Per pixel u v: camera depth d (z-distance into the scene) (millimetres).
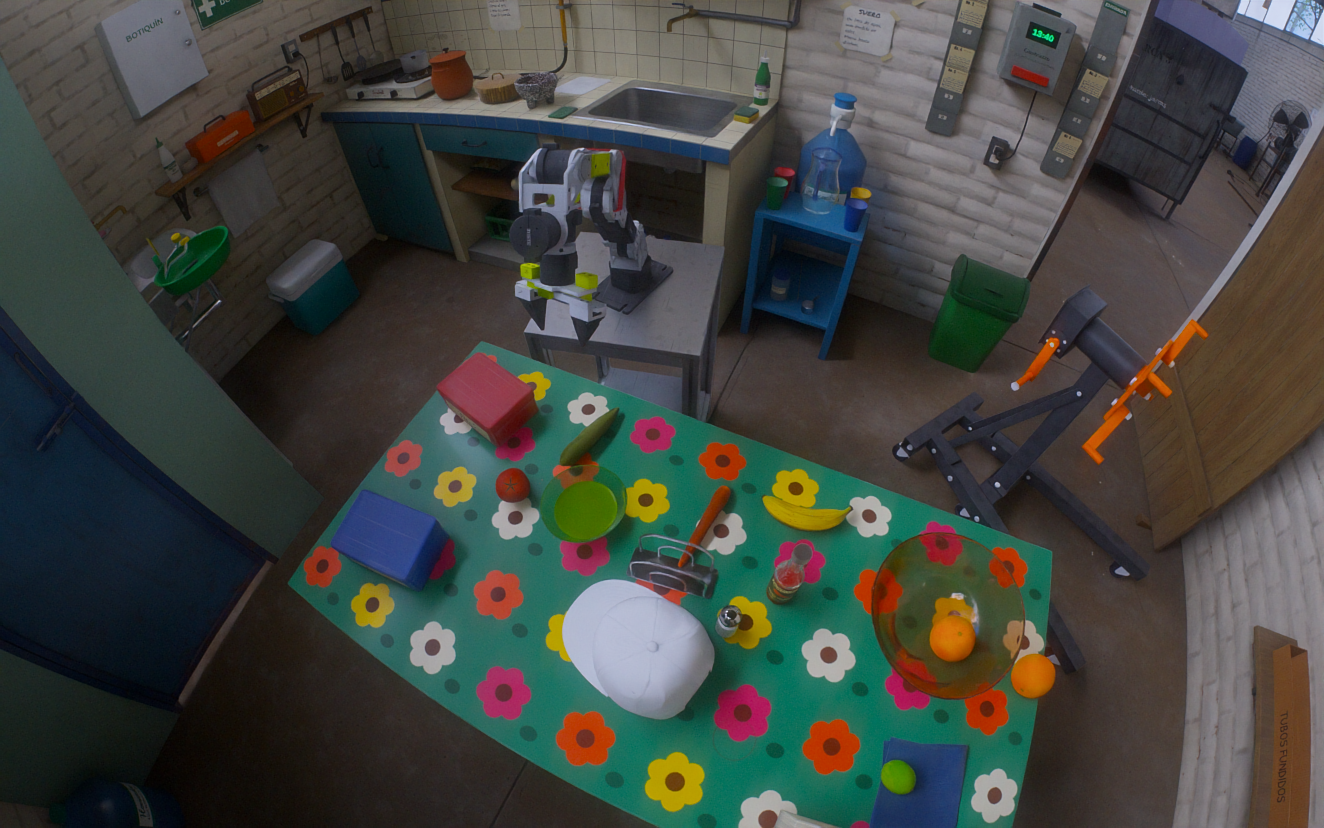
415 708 1313
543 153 677
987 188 1724
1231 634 1111
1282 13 3776
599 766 659
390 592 806
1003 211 1761
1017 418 1436
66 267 643
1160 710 1204
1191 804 916
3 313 508
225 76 1497
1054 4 1099
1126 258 2882
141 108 1131
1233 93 2219
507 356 1141
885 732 681
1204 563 1394
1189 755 1048
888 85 1607
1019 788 602
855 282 2368
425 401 2015
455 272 2536
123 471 932
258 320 2222
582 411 1047
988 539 872
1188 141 2776
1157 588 1483
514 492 883
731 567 853
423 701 1329
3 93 337
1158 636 1369
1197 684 1177
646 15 1741
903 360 2170
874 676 736
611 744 679
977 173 1698
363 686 1336
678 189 2392
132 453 945
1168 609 1425
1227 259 3174
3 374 542
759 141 1793
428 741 1258
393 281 2512
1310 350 886
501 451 987
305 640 1403
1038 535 1654
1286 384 993
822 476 959
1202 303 1597
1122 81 1148
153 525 1052
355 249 2688
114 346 831
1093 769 1134
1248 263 1233
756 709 712
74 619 787
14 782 479
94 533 855
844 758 661
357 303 2412
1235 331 1301
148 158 1333
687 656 666
